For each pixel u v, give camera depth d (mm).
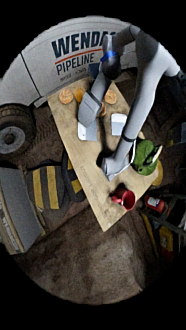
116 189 472
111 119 519
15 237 496
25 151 1157
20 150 1036
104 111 486
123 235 779
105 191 463
